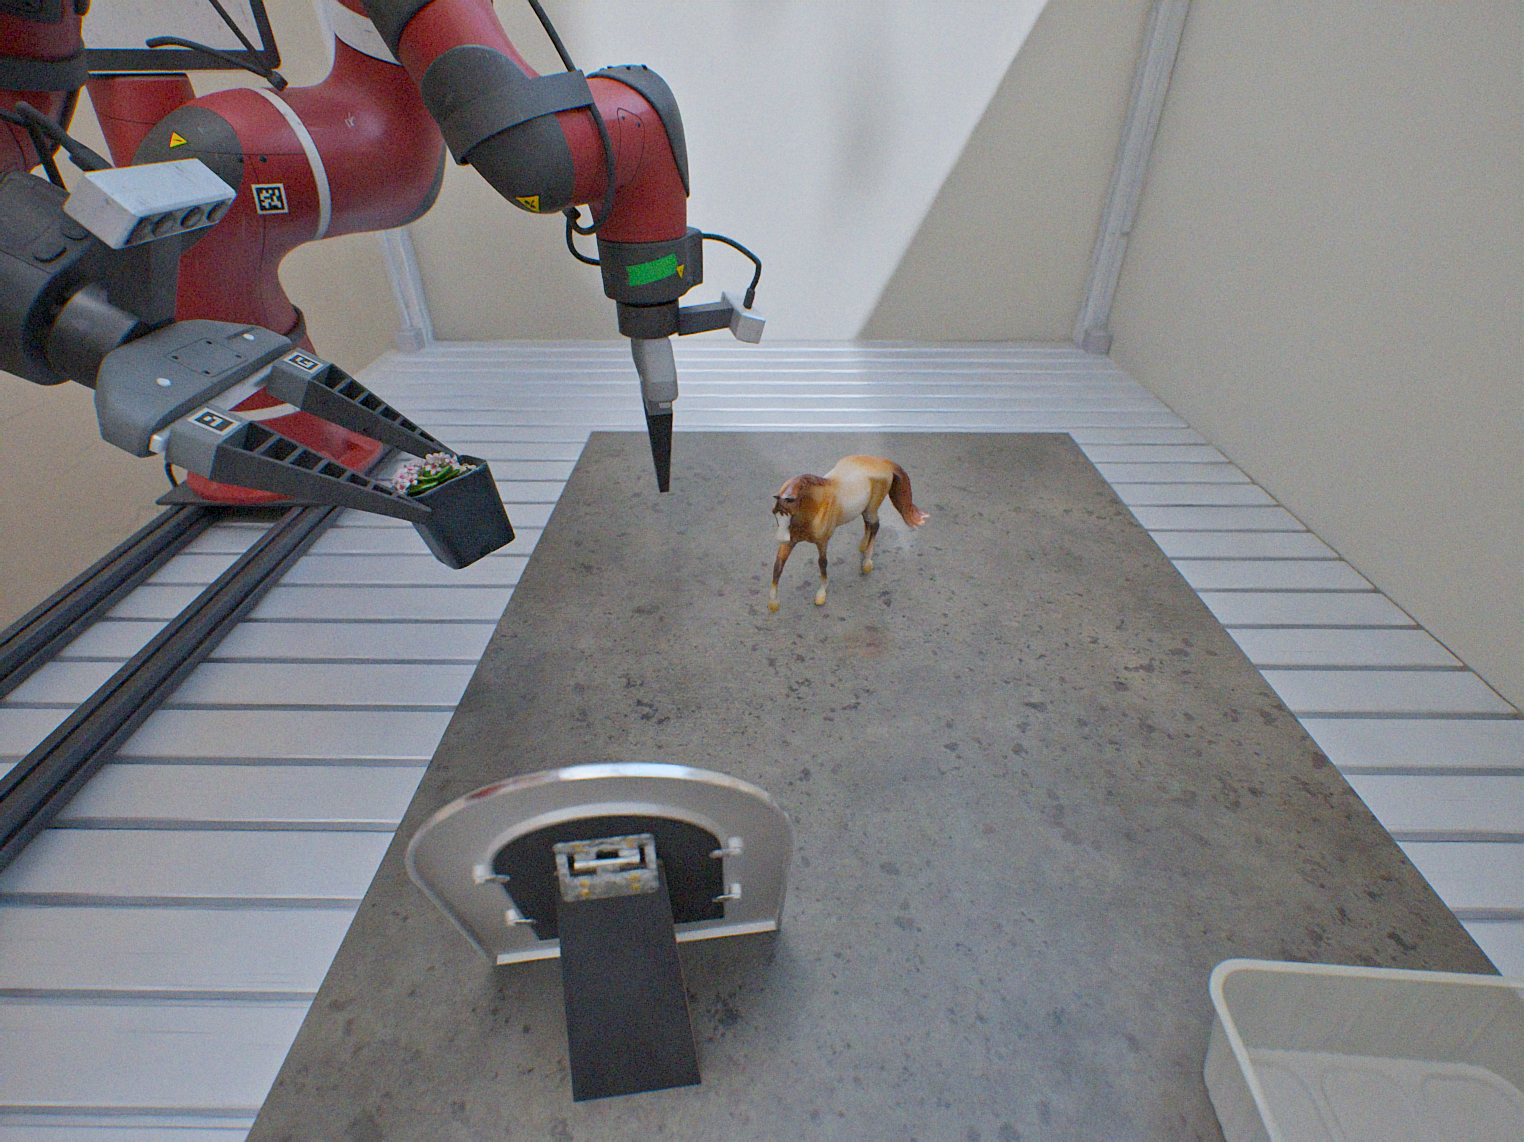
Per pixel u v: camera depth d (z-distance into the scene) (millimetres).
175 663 634
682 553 800
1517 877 481
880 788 540
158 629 696
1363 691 623
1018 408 1133
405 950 443
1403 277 717
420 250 1330
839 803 530
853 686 629
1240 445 963
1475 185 644
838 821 517
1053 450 1009
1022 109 1196
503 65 494
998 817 519
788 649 668
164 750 573
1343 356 791
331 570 776
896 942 446
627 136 571
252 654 666
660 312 692
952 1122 370
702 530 839
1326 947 443
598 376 1254
